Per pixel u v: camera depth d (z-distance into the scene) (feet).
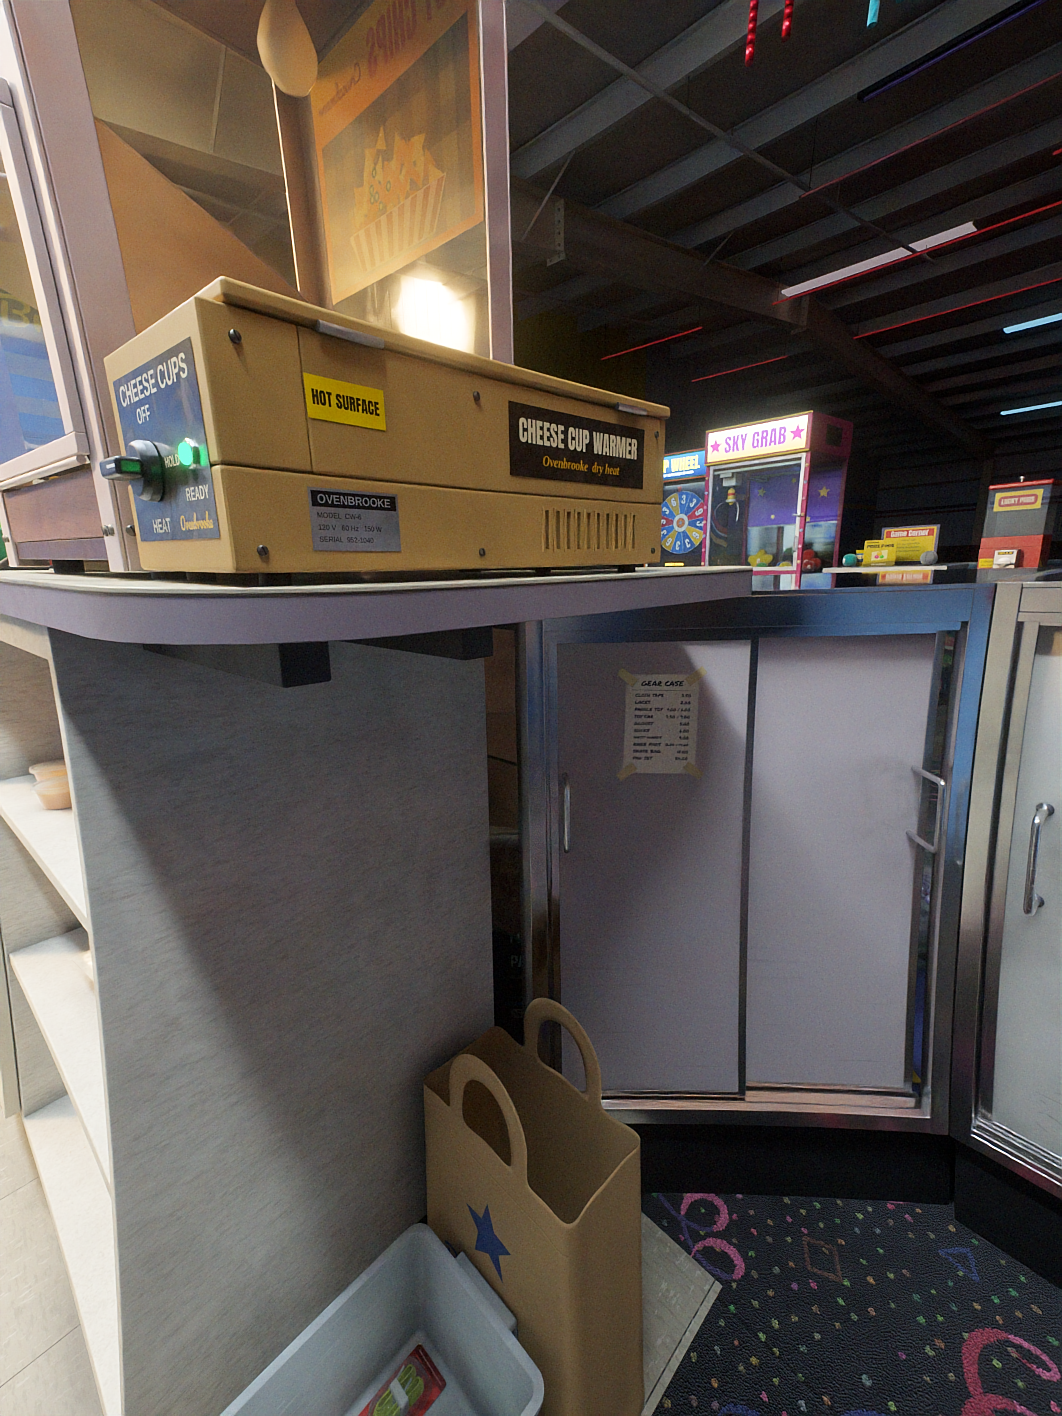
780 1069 3.498
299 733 2.392
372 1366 2.797
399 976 2.874
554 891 3.227
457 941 3.098
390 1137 2.958
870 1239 3.438
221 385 1.106
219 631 1.181
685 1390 2.881
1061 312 37.557
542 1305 2.494
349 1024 2.721
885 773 3.196
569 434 1.707
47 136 1.387
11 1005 3.669
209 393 1.097
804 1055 3.483
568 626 2.935
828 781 3.202
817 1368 2.962
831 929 3.351
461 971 3.142
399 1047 2.927
